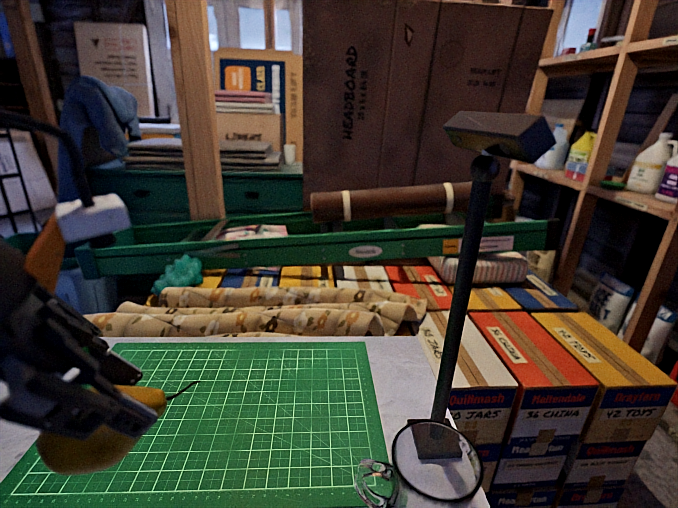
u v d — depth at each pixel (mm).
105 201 232
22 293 202
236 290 1067
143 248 1373
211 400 530
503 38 1427
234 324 938
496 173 333
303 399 539
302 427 492
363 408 527
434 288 1362
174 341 660
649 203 1603
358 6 1338
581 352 1028
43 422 193
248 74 3254
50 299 277
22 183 2876
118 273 1410
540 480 1051
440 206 1474
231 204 2214
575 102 2611
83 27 4267
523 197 3475
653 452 1412
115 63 4384
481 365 962
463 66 1469
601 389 917
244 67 3242
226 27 4450
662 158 1726
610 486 1070
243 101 2480
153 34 4415
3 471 418
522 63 1479
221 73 3234
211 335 859
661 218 2095
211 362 606
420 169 1679
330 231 1756
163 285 1164
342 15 1349
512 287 1395
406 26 1382
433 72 1473
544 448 994
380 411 527
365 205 1458
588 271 2658
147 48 4440
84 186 214
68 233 211
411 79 1480
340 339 685
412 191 1468
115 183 2111
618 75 1752
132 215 2191
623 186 1824
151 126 3215
